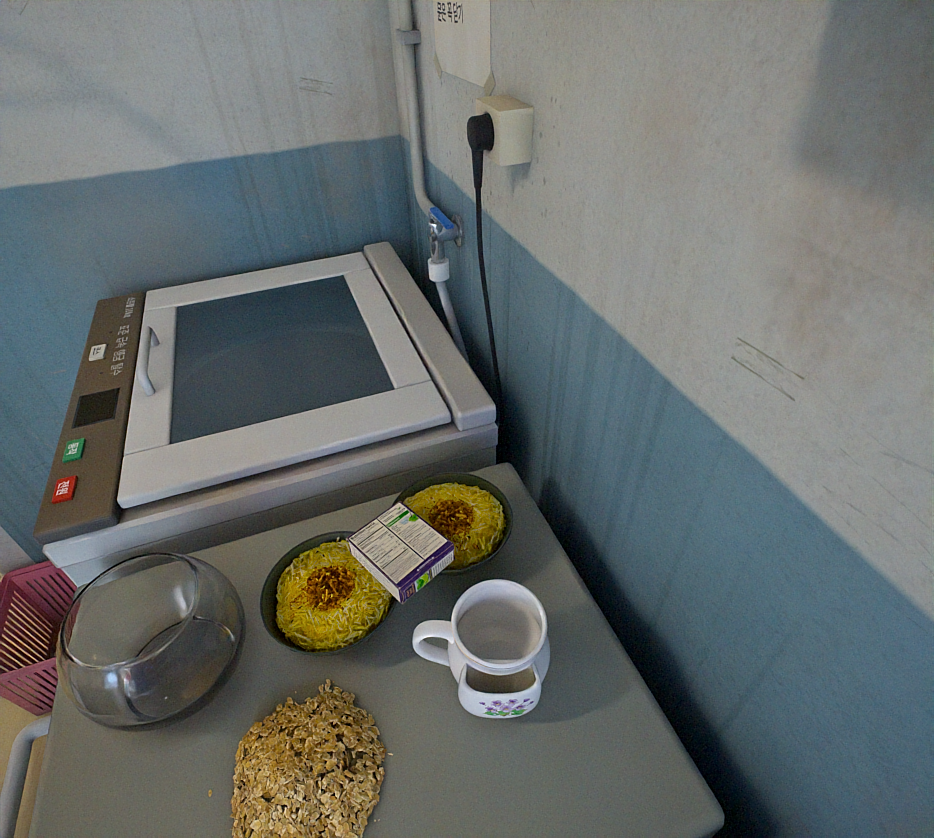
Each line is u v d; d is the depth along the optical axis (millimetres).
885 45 259
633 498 593
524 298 733
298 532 677
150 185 1019
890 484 312
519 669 455
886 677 348
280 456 706
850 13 270
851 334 312
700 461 469
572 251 583
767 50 316
